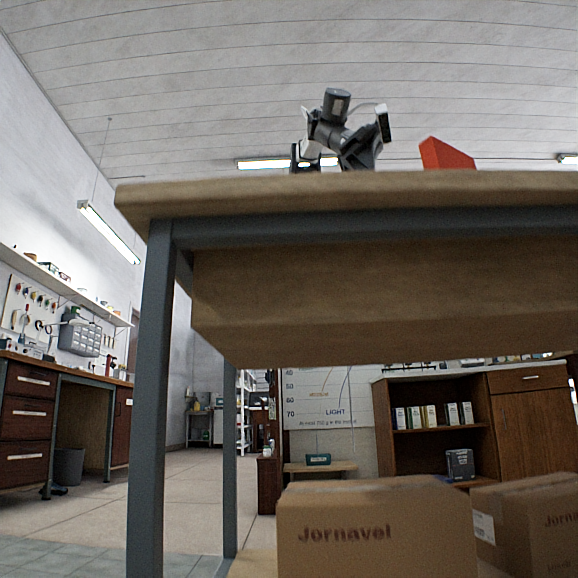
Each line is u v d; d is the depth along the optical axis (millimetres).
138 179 4457
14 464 1865
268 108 3492
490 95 3312
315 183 481
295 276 595
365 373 2679
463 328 648
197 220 514
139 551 371
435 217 502
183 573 1146
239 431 7527
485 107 3459
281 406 2681
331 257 605
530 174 475
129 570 364
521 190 471
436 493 608
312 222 506
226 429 982
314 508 588
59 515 1793
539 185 469
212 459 4981
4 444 1808
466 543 539
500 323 625
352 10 2573
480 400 2251
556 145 3940
